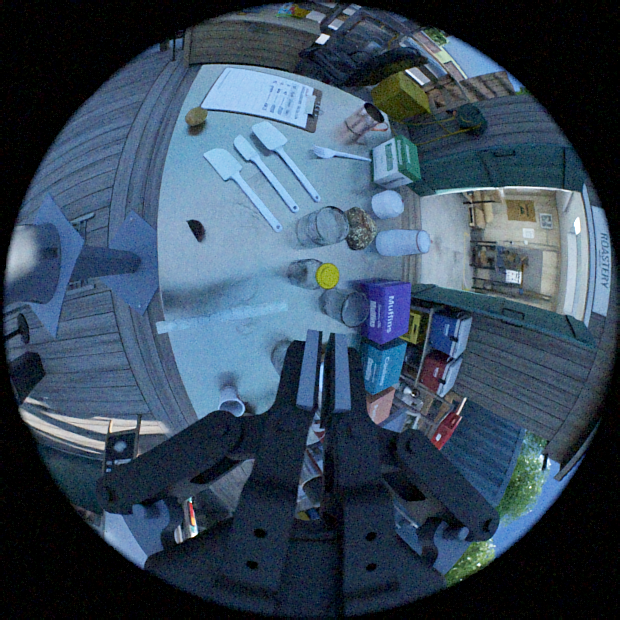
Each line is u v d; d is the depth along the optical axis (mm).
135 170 598
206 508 1387
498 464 1155
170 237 277
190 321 332
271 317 415
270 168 329
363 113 301
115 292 742
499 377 1162
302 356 71
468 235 2762
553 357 605
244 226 342
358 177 430
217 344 370
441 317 1517
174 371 1048
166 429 1057
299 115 305
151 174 676
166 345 996
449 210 2212
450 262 2437
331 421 51
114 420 789
